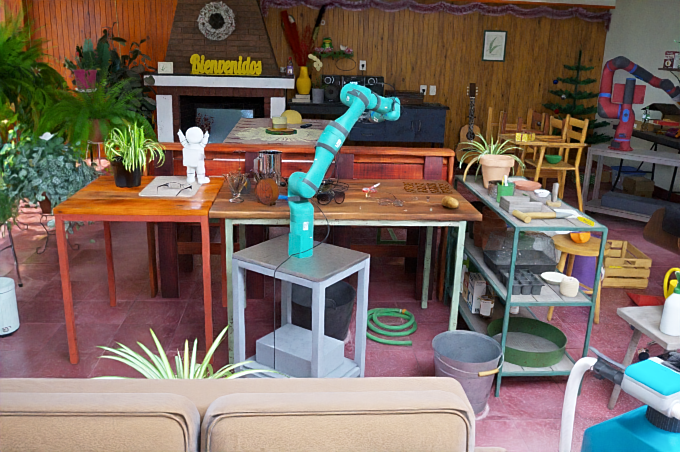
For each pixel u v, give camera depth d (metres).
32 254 4.209
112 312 3.360
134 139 2.912
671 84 5.133
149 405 1.092
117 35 7.284
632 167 6.956
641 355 2.998
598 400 2.656
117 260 4.147
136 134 2.885
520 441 2.363
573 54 7.729
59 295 3.554
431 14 7.471
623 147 5.244
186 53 6.944
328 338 2.607
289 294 2.765
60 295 3.555
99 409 1.079
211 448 1.097
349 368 2.569
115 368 2.792
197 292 3.669
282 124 4.782
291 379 1.284
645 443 1.300
